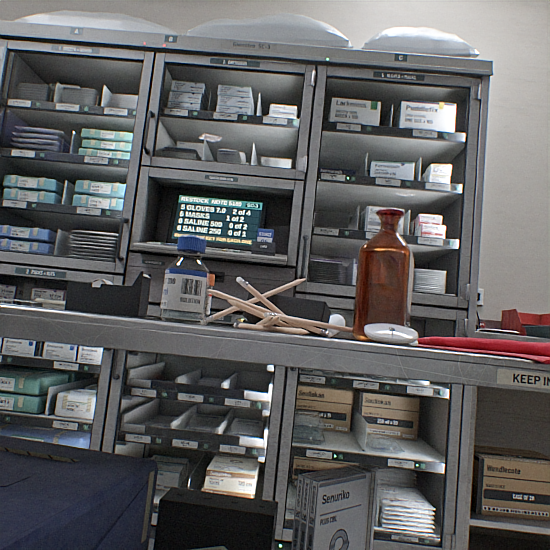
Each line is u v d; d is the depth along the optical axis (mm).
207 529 861
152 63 2035
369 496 817
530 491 2060
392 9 2817
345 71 2006
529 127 2717
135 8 2863
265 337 485
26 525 573
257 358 483
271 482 1833
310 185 1956
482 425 2546
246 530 855
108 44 2040
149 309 1920
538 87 2741
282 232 2212
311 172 1962
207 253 1863
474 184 1938
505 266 2635
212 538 859
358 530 797
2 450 835
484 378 486
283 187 1959
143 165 1991
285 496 1828
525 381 486
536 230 2652
